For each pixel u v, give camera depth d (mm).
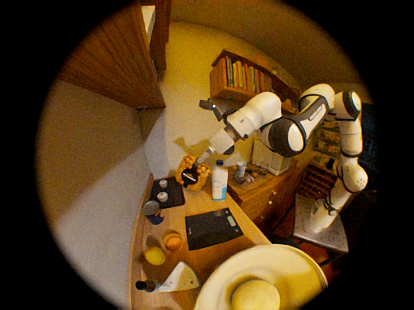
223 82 421
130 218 239
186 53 424
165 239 240
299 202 423
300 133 131
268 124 209
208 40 410
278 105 196
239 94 515
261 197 593
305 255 76
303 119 129
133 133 407
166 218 357
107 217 133
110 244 98
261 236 254
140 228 256
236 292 78
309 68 481
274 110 204
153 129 564
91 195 105
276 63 683
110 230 123
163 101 400
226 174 410
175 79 490
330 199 205
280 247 128
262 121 225
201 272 156
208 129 712
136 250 166
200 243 247
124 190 260
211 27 342
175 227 318
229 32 391
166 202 453
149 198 469
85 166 102
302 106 193
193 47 413
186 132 660
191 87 551
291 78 863
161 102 411
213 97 616
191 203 460
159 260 155
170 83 490
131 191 311
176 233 291
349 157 127
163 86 481
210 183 632
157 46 211
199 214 376
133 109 380
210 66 524
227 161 884
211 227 312
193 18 233
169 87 499
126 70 97
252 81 491
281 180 625
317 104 115
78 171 81
